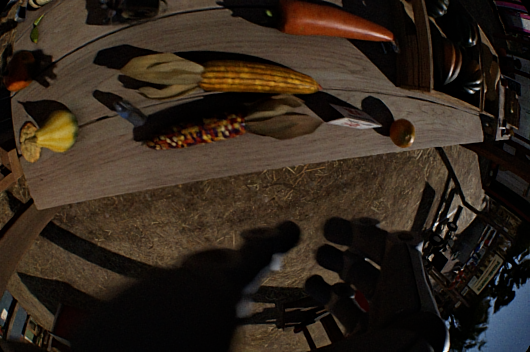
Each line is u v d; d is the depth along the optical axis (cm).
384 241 6.9
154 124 27.6
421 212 186.5
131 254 113.5
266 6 24.0
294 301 181.7
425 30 21.2
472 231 368.6
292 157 36.1
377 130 38.5
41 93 16.8
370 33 24.0
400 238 6.3
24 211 27.0
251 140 32.9
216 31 24.1
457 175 191.0
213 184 109.1
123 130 26.4
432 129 43.8
